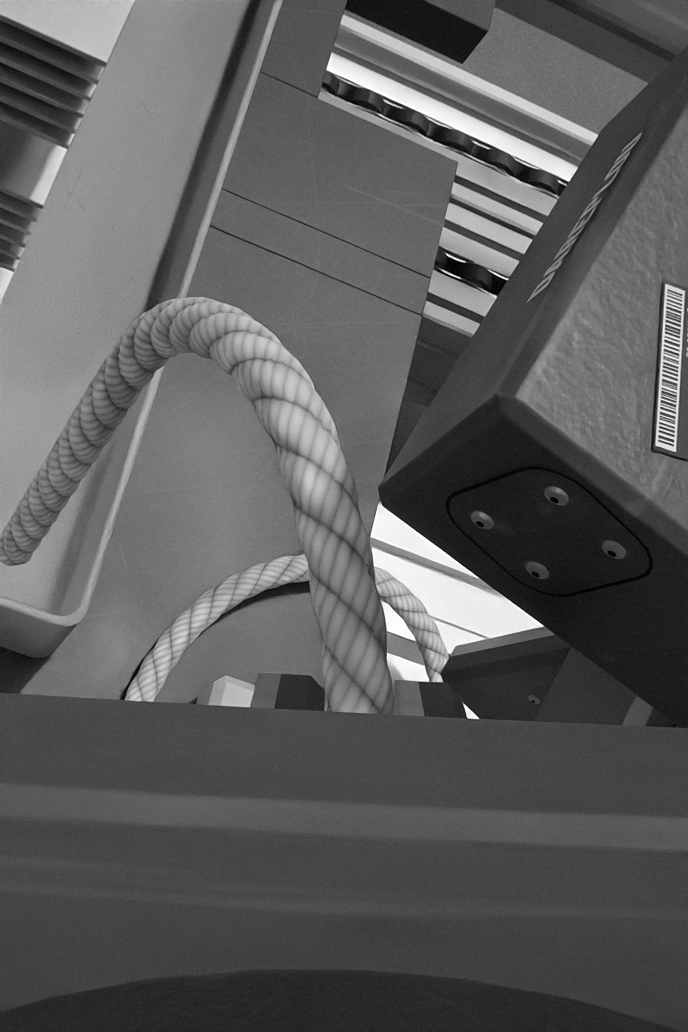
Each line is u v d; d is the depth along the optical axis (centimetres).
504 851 13.1
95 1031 7.0
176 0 58.7
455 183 120.3
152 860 12.6
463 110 123.2
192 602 51.3
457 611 60.0
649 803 13.6
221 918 11.7
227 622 51.6
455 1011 7.0
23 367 51.4
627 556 16.1
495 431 15.5
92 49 33.7
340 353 56.6
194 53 58.2
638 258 16.3
